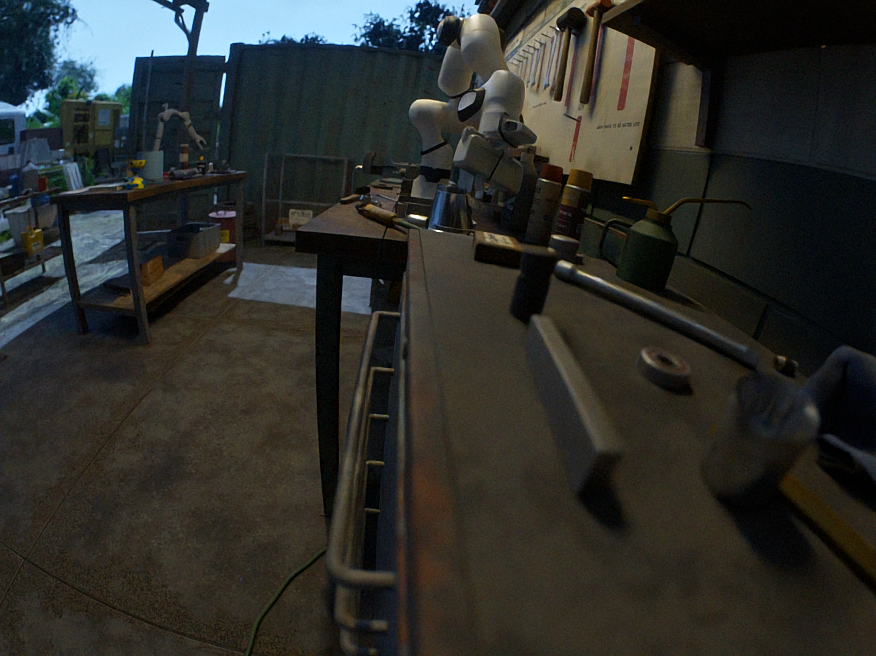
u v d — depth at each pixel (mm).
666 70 568
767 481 102
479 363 208
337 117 3723
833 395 157
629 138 669
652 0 328
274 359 1791
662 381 212
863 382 139
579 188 759
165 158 3392
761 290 387
